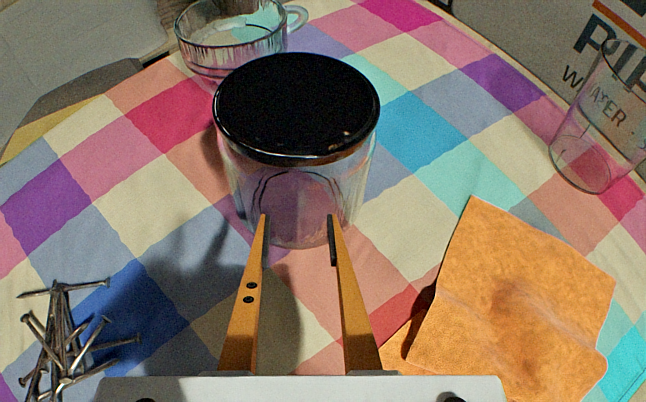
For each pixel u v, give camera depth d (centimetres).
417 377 11.4
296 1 38.9
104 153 36.4
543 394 28.7
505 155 35.5
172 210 35.3
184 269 34.5
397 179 35.2
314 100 22.2
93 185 35.9
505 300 32.0
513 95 36.7
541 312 30.6
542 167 35.3
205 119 36.6
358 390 11.2
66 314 33.3
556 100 36.7
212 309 34.0
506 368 30.2
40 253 35.1
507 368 30.2
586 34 45.3
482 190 35.0
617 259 34.0
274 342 33.5
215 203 35.2
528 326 30.0
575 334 31.6
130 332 33.9
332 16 38.6
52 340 33.0
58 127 36.9
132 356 33.6
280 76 22.5
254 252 18.2
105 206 35.5
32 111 95.3
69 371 31.2
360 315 15.7
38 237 35.4
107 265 34.7
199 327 33.8
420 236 34.5
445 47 37.7
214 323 33.8
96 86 95.5
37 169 36.4
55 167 36.4
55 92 96.0
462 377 11.3
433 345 31.5
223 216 35.0
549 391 29.0
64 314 33.3
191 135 36.3
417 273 34.0
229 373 13.9
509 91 36.7
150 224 35.1
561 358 29.2
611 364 32.7
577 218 34.6
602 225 34.5
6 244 35.4
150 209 35.3
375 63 37.3
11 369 33.8
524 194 34.9
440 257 34.2
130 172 35.9
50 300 33.9
